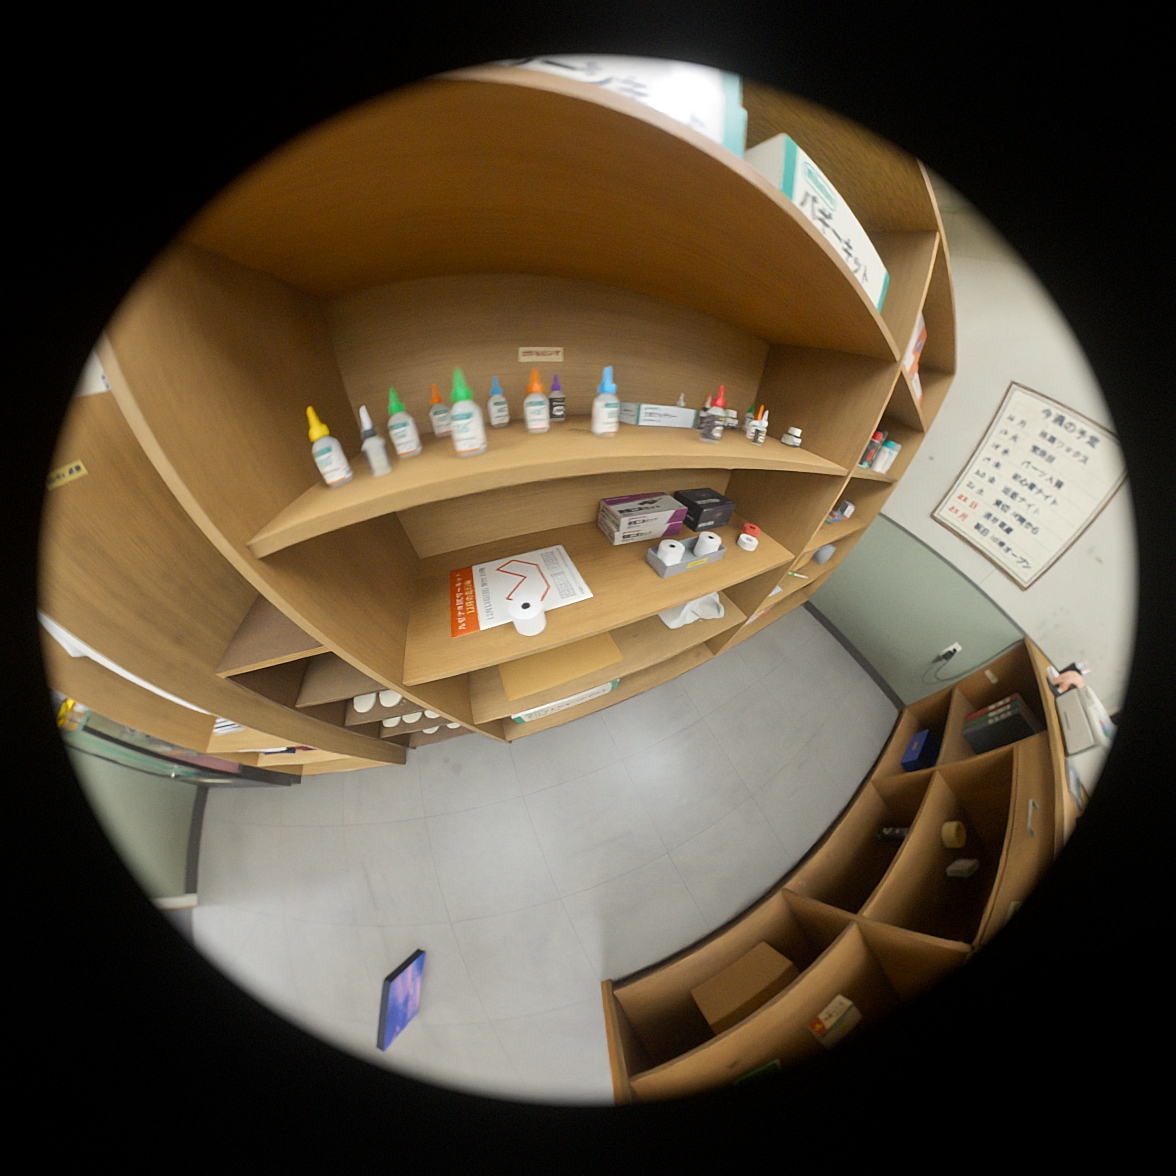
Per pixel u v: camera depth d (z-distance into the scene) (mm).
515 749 893
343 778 647
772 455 322
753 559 617
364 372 258
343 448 273
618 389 467
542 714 905
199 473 60
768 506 691
